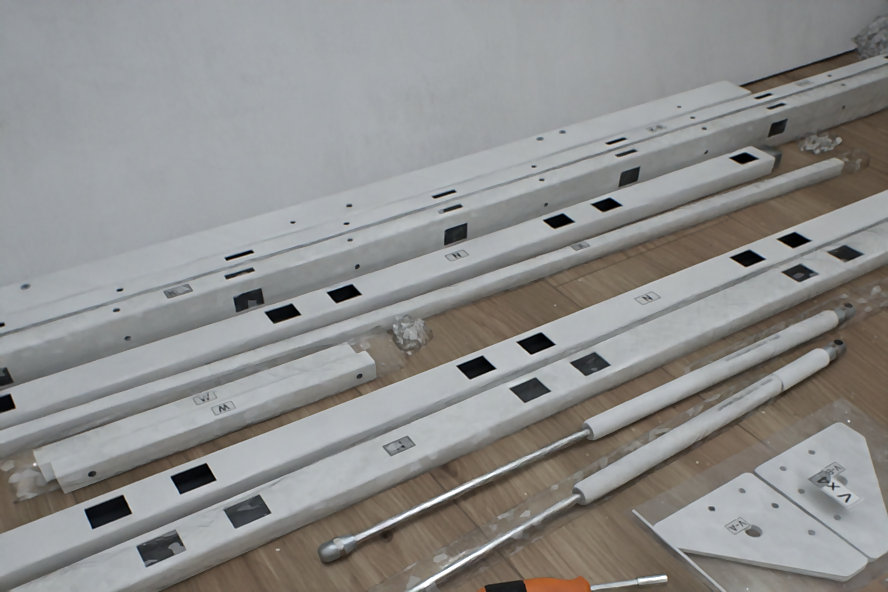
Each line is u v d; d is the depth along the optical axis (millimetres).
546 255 1070
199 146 1076
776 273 1021
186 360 924
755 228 1144
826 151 1301
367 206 1085
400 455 810
